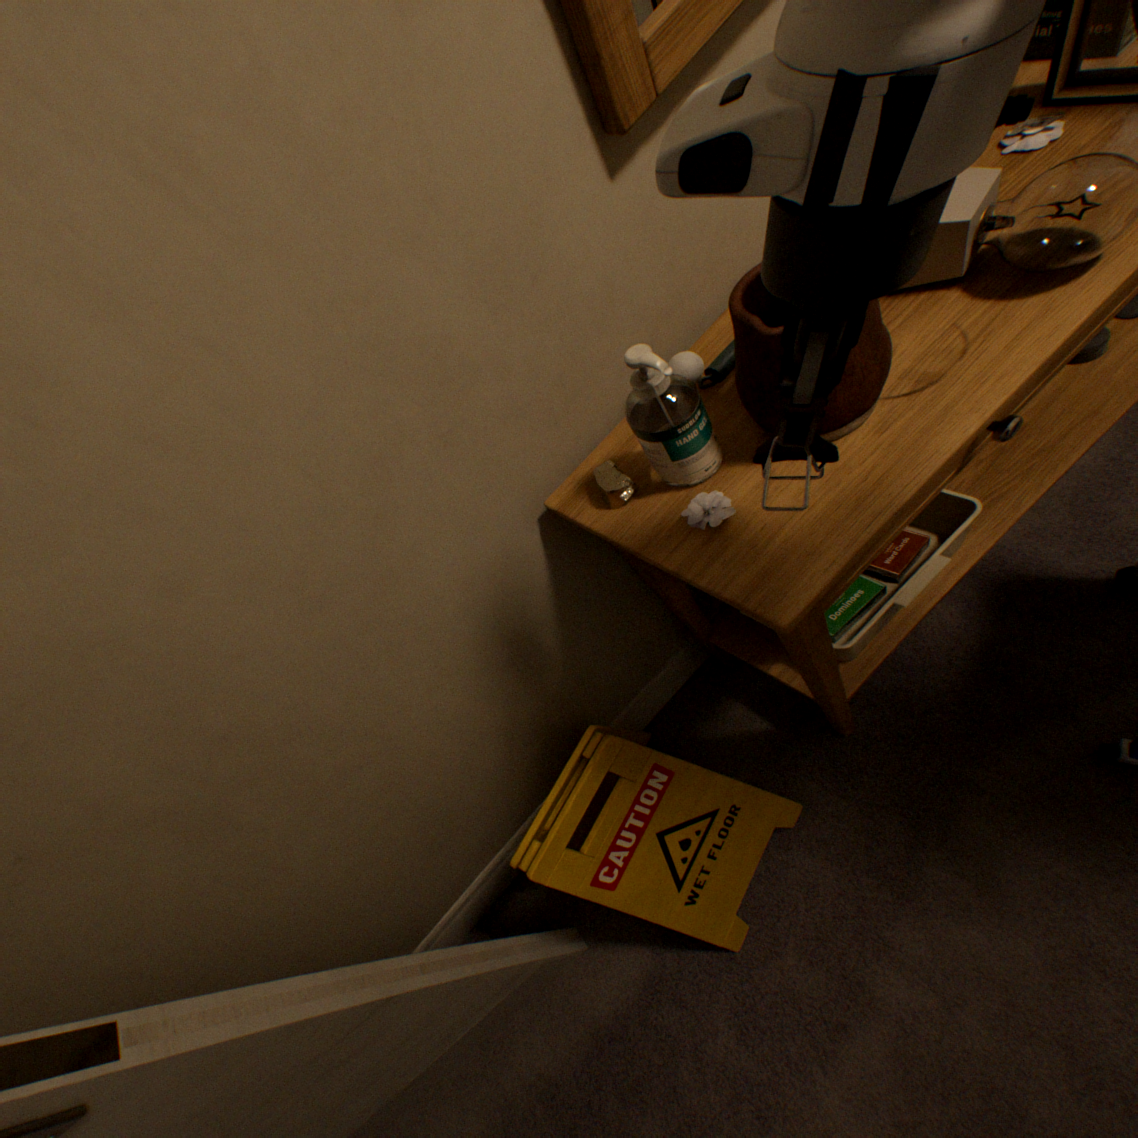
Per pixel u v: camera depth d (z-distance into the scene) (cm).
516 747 111.4
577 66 56.1
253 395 52.4
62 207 41.0
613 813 85.4
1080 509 128.9
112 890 71.4
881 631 112.4
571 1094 117.3
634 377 59.5
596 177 62.2
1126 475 128.9
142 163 42.1
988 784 113.6
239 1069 66.8
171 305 46.3
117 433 48.2
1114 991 98.2
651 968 120.4
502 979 103.6
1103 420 115.8
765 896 118.3
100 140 40.6
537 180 58.5
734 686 137.7
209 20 41.1
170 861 74.3
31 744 57.1
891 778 119.0
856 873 114.7
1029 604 124.1
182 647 60.4
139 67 40.2
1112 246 64.2
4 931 66.0
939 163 27.6
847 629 113.6
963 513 108.0
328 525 62.8
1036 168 72.0
